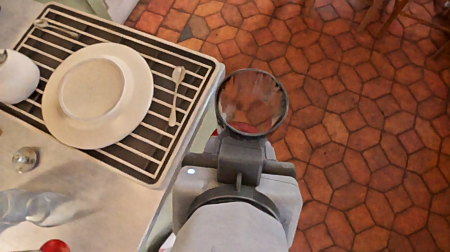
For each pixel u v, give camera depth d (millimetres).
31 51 643
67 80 565
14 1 721
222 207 158
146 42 638
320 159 1407
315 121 1476
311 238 1282
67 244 507
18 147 577
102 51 600
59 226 519
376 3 1425
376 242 1261
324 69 1578
